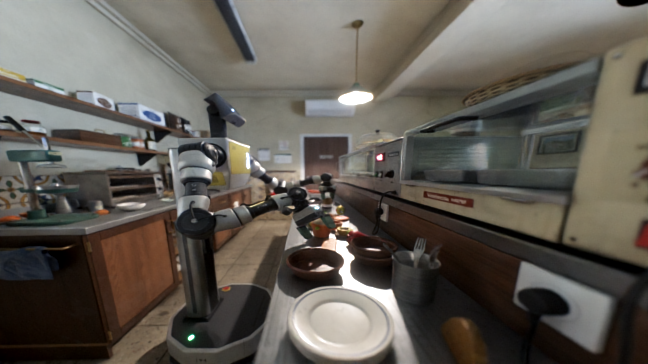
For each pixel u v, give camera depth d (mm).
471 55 2385
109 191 1327
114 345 1096
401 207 646
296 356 264
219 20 1794
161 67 2286
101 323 981
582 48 2267
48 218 1007
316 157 3650
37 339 991
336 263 506
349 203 1406
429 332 300
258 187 3720
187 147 660
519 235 312
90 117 1514
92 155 1523
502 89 393
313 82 3074
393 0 1600
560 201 240
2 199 1066
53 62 1296
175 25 1850
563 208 246
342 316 313
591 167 221
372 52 2305
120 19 1720
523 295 250
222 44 2133
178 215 550
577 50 2305
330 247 607
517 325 296
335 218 980
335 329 288
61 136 1275
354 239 576
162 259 1377
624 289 195
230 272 1877
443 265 453
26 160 937
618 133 201
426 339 288
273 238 2812
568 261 237
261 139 3561
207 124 3350
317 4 1632
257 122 3506
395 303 366
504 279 314
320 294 357
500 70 2755
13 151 928
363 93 2001
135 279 1157
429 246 503
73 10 1415
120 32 1778
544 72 345
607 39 2112
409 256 418
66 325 978
